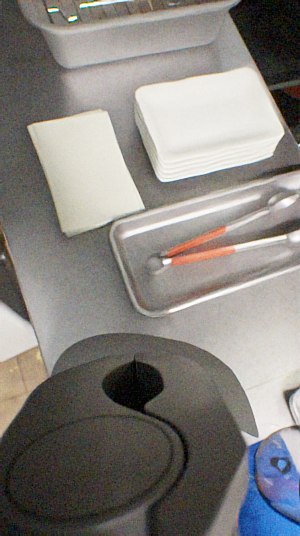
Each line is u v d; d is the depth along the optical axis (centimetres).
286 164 51.9
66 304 42.9
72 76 50.9
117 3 55.1
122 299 43.9
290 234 45.7
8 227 44.3
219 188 49.4
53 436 9.2
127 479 7.5
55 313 42.5
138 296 43.8
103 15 54.2
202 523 6.3
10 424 9.9
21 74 49.9
